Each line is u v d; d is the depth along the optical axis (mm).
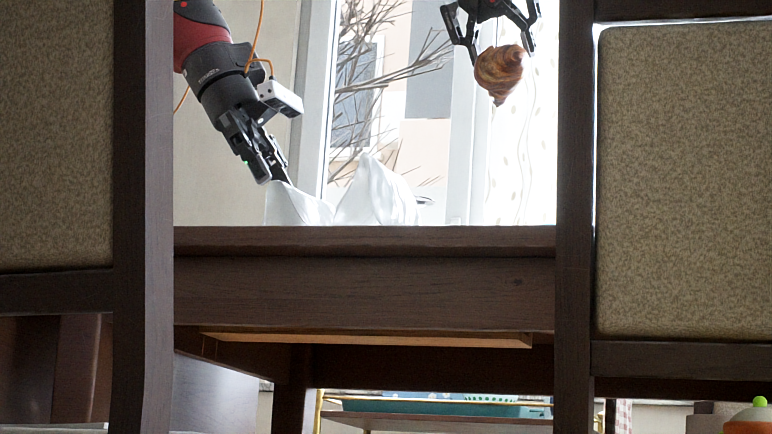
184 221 4467
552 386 2367
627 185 1319
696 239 1297
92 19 1135
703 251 1294
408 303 1699
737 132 1295
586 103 1332
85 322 1810
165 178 1110
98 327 1805
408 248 1667
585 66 1335
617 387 2335
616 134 1326
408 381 2442
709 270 1291
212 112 1994
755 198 1285
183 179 4501
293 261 1755
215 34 2027
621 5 1335
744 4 1303
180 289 1792
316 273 1743
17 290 1157
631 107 1324
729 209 1291
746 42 1299
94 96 1127
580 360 1315
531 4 1984
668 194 1307
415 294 1699
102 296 1109
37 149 1155
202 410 2378
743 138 1293
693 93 1309
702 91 1307
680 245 1300
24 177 1160
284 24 4518
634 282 1309
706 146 1301
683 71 1313
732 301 1283
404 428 3789
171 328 1105
